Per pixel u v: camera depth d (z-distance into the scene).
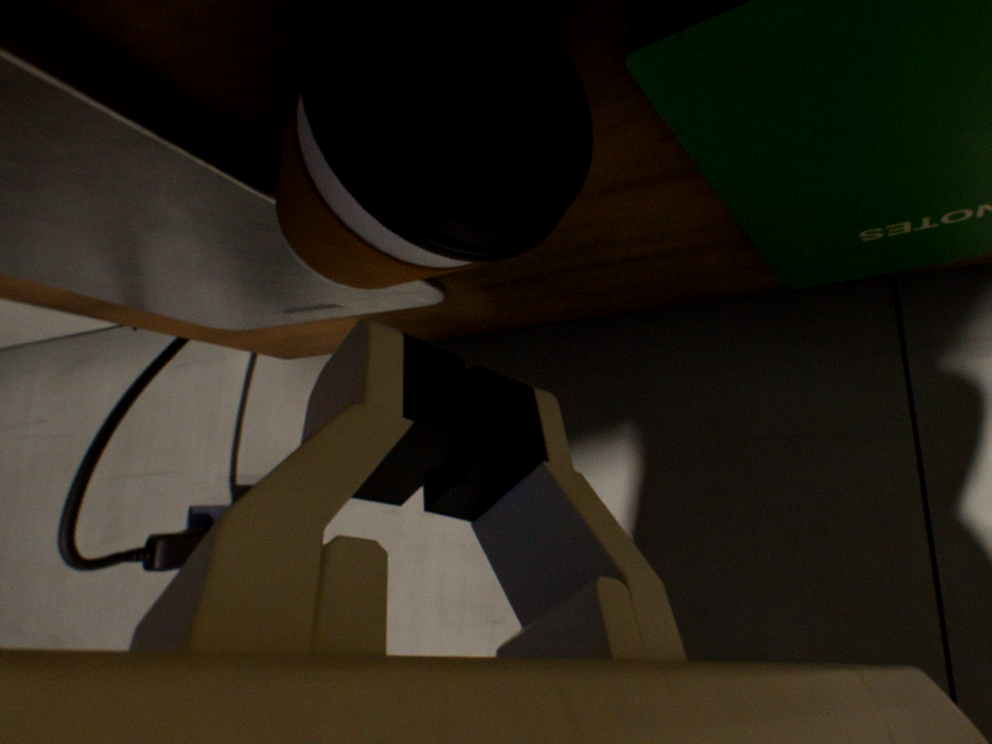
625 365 0.398
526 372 0.426
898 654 0.307
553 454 0.080
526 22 0.127
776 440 0.351
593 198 0.233
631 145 0.197
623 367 0.398
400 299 0.298
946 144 0.182
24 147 0.160
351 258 0.146
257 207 0.197
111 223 0.205
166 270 0.250
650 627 0.069
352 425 0.058
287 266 0.250
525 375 0.426
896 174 0.199
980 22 0.133
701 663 0.062
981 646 0.294
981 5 0.128
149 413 0.579
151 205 0.194
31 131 0.153
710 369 0.375
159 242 0.222
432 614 0.415
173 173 0.175
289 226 0.160
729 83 0.151
